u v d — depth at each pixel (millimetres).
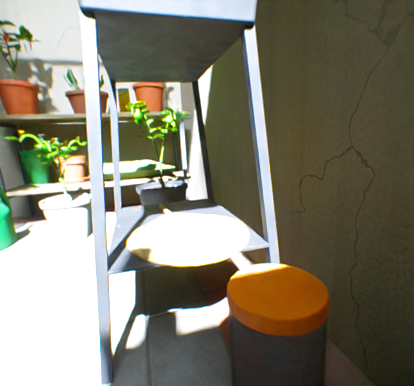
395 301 362
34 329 582
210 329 548
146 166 1453
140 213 747
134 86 1415
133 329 560
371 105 363
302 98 505
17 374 472
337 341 488
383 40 337
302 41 487
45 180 1450
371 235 387
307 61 479
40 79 1476
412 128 314
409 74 311
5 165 1509
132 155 1697
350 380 422
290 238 606
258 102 436
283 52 548
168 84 1675
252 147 747
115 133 749
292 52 519
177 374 447
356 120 389
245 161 807
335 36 411
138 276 784
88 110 366
